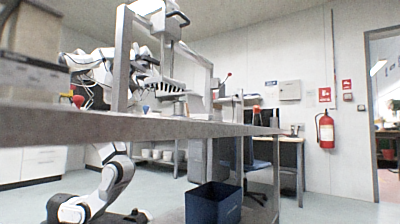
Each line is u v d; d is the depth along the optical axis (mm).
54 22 242
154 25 526
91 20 3203
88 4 2785
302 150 2557
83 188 2445
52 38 240
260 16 2985
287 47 2867
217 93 3135
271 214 1329
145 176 3119
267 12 2880
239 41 3315
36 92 224
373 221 1711
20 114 161
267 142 2841
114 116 237
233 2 2671
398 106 3923
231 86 3320
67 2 2751
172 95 3848
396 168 4332
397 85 4630
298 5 2704
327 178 2449
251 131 741
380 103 5868
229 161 1992
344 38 2486
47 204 1217
